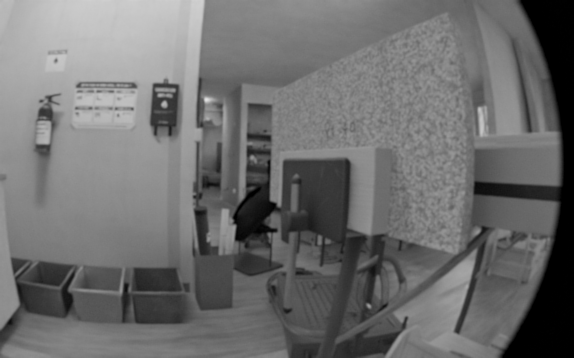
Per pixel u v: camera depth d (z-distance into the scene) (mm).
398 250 2786
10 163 1530
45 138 1518
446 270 281
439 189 204
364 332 904
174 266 1857
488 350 480
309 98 425
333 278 1738
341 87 347
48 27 1576
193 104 1885
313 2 2615
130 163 1778
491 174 182
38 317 1193
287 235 3302
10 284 1045
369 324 406
